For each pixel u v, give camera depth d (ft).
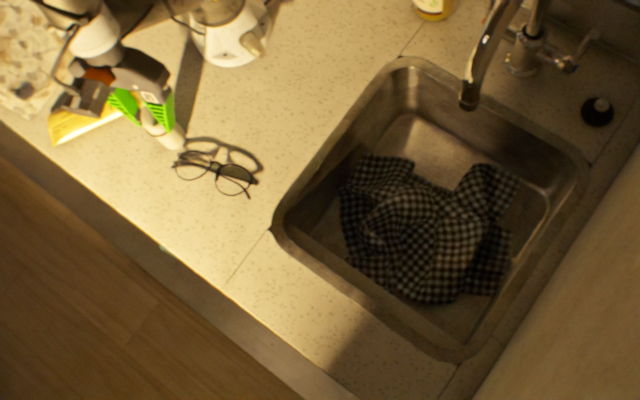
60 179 6.369
